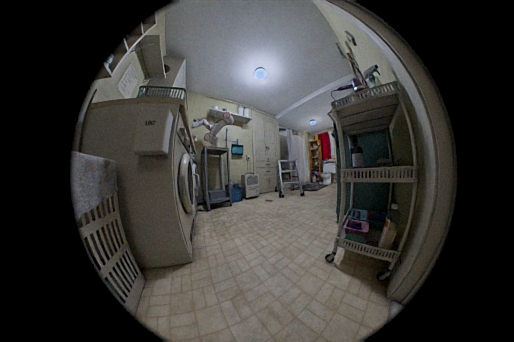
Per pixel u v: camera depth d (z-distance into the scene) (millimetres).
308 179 3490
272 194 2116
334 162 3015
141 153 233
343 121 394
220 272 336
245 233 708
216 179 1679
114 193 133
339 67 851
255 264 406
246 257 456
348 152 618
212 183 1635
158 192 309
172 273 245
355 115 313
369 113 273
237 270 361
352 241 275
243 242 595
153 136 243
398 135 242
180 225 364
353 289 161
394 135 292
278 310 166
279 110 2302
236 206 1387
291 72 1150
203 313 122
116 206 134
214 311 142
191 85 1149
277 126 2609
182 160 489
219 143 1710
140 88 198
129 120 195
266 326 109
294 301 194
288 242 575
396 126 242
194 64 783
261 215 1054
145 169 272
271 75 1233
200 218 936
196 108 1411
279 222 870
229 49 707
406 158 196
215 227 779
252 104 2021
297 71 1117
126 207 199
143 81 347
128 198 211
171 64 520
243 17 316
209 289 231
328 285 226
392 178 177
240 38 576
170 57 477
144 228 244
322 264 348
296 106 1968
